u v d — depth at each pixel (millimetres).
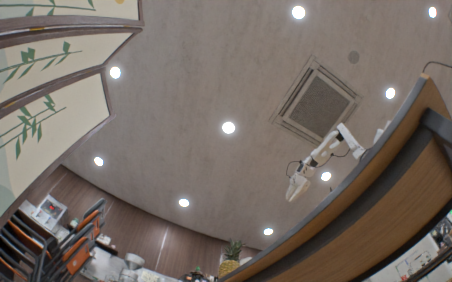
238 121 2316
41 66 501
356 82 2019
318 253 498
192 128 2375
